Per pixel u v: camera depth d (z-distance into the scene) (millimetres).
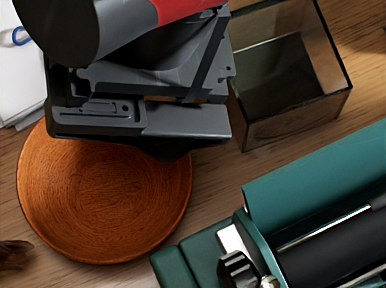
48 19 401
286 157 721
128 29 395
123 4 385
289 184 570
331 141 724
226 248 610
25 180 670
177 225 654
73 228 687
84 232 688
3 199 710
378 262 618
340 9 751
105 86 490
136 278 697
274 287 547
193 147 569
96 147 707
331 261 565
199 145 561
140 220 693
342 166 578
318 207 594
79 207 699
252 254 594
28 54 720
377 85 735
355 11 750
